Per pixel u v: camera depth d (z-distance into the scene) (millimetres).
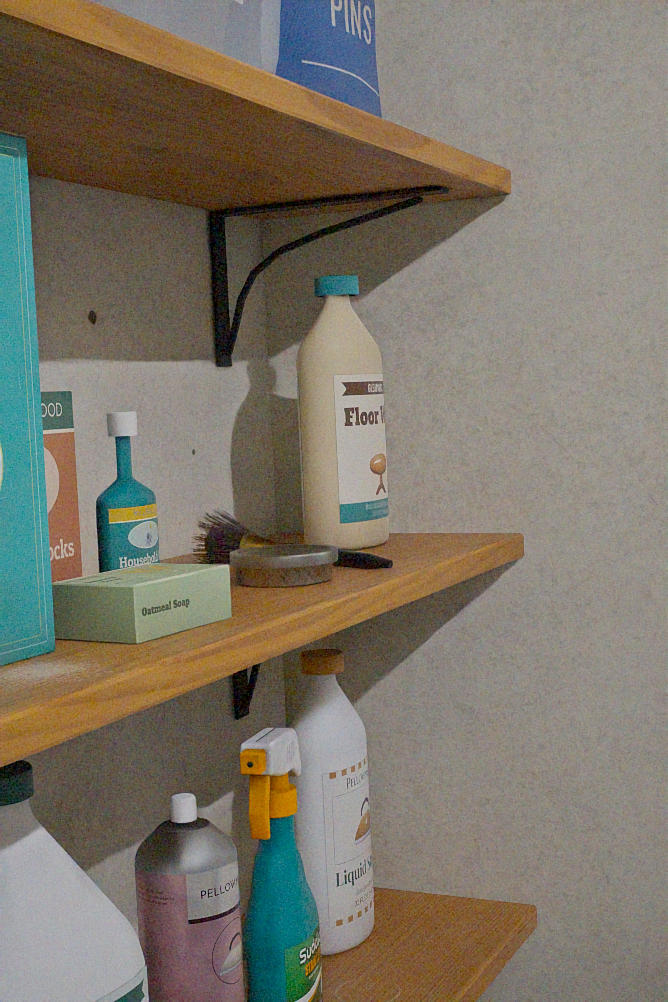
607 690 1261
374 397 1204
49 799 1050
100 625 785
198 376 1252
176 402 1218
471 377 1288
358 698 1363
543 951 1307
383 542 1224
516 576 1287
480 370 1284
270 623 831
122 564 934
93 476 1105
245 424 1329
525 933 1268
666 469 1222
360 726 1233
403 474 1324
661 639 1236
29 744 622
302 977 1042
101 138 905
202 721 1252
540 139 1243
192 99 800
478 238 1274
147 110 825
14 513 734
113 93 776
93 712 666
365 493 1193
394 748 1352
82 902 791
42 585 754
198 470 1250
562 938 1298
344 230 1327
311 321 1349
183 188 1131
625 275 1222
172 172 1050
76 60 698
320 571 990
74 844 1078
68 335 1077
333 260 1335
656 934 1261
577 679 1271
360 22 1163
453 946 1212
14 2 617
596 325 1236
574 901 1290
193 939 896
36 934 756
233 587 992
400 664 1342
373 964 1181
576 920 1291
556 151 1238
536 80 1240
